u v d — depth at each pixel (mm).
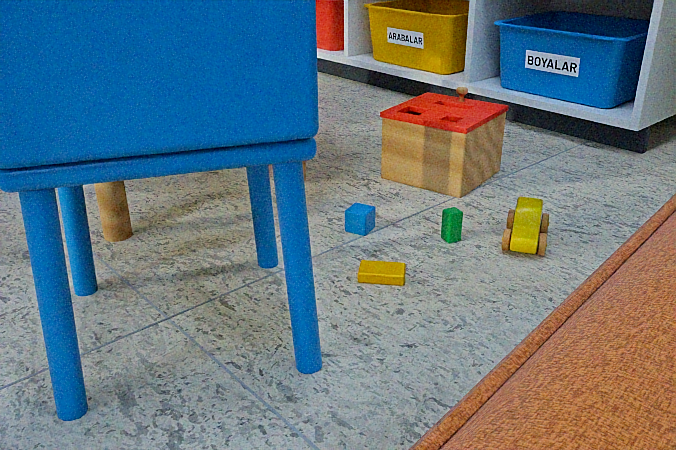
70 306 613
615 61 1303
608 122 1321
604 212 1082
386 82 1836
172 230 1035
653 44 1209
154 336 776
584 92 1374
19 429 638
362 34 1878
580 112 1361
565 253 955
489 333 776
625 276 220
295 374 710
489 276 897
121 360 735
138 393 684
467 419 169
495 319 802
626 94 1385
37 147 524
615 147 1377
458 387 689
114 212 981
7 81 497
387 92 1810
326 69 2017
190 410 660
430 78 1644
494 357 734
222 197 1153
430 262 934
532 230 945
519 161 1305
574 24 1598
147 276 905
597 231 1019
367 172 1257
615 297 205
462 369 716
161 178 1238
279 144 595
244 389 689
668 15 1205
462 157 1106
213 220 1067
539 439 146
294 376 707
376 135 1464
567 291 860
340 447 613
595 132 1402
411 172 1181
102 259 950
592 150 1361
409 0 1869
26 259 952
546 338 200
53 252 581
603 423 147
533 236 933
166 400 674
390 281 874
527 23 1548
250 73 548
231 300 847
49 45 495
